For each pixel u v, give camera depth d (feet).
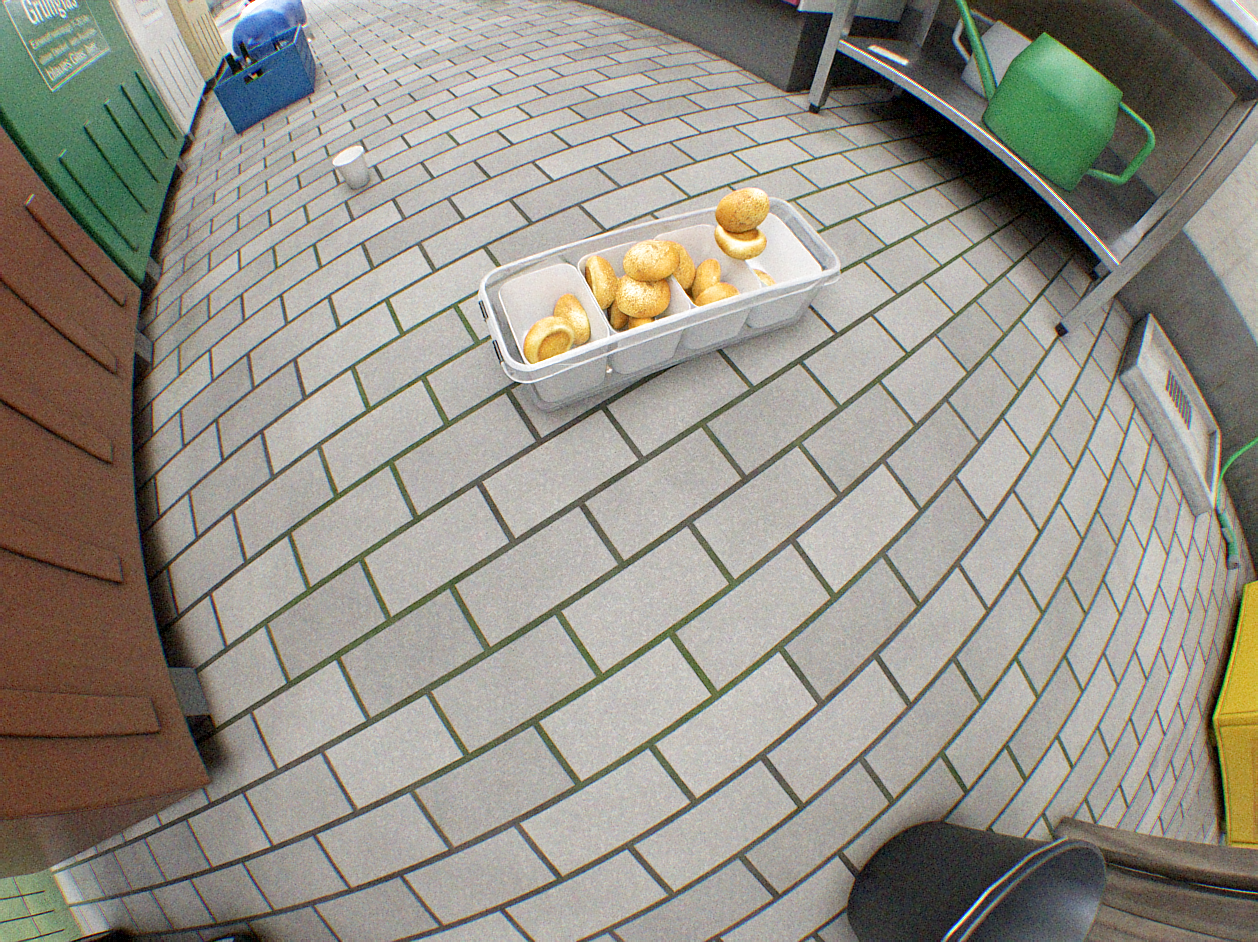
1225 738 1.018
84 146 1.223
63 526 0.940
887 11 2.809
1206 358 2.028
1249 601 1.426
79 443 1.172
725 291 1.932
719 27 3.415
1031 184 2.057
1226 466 1.859
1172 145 1.426
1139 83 1.357
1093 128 1.464
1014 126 1.946
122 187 1.839
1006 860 0.789
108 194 1.640
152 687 1.100
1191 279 1.895
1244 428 1.750
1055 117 1.625
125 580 1.239
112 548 1.229
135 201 2.057
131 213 1.995
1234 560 1.682
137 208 2.091
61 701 0.575
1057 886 0.745
